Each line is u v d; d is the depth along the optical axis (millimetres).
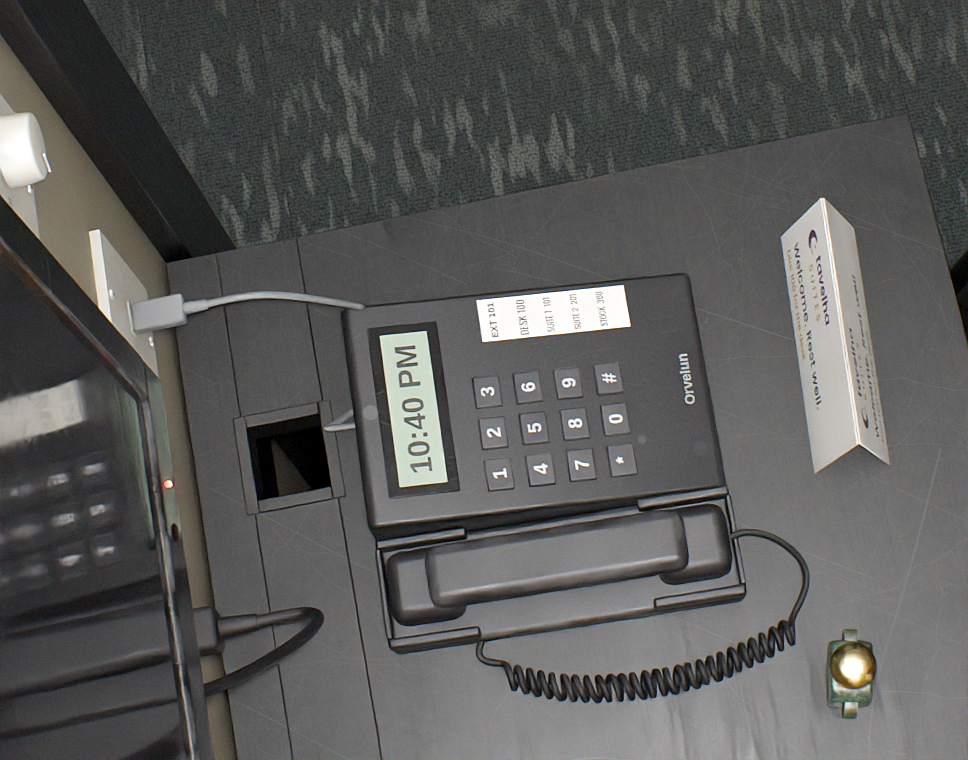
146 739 813
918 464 1390
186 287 1474
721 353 1425
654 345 1398
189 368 1456
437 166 2286
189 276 1476
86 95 1244
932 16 2285
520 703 1367
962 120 2246
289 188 2294
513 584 1321
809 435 1401
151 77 2348
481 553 1328
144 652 841
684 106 2280
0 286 737
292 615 1199
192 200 1548
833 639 1361
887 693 1347
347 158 2298
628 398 1385
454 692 1373
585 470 1363
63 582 740
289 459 1913
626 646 1372
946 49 2272
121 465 869
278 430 1456
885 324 1420
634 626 1375
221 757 1340
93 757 731
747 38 2297
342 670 1384
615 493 1363
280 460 1857
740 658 1359
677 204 1459
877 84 2267
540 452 1368
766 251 1443
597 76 2300
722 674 1356
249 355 1455
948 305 1420
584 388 1384
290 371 1449
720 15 2308
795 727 1346
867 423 1357
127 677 804
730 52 2294
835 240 1384
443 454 1360
